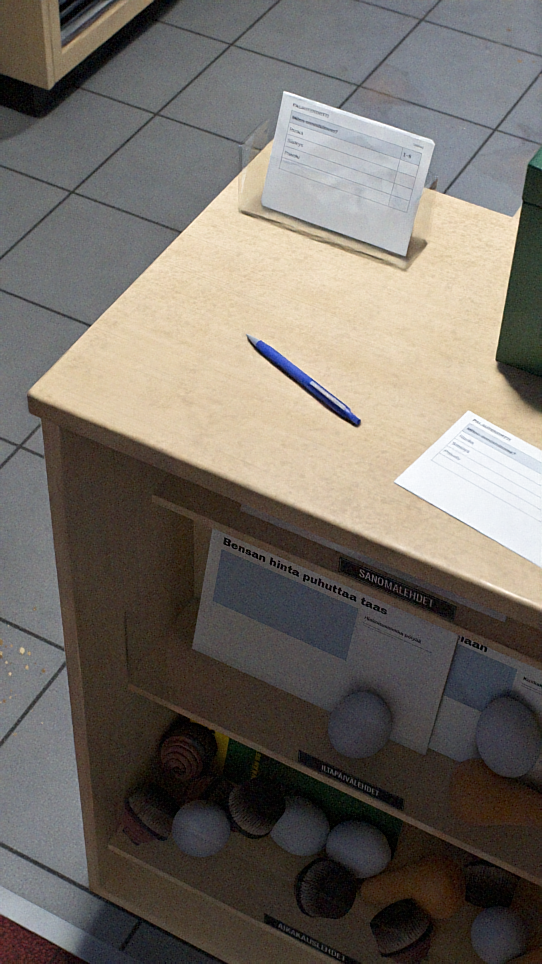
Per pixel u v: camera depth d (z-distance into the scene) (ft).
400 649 5.350
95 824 5.932
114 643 5.428
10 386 8.673
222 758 6.295
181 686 5.673
